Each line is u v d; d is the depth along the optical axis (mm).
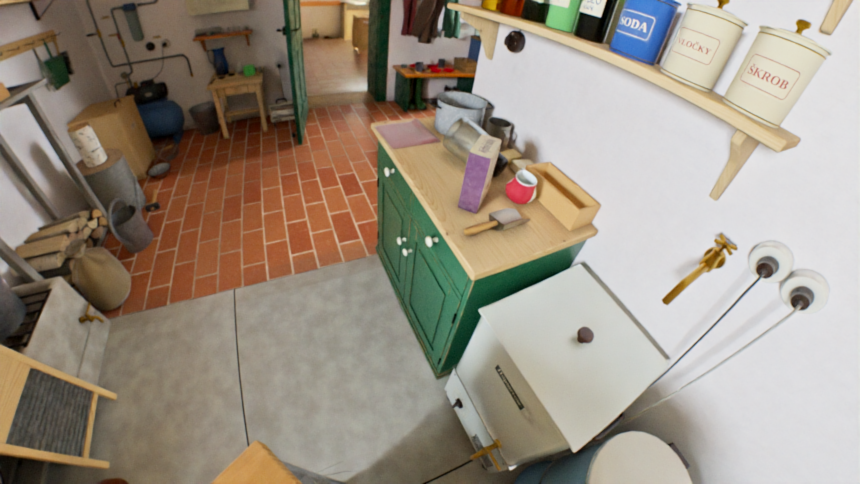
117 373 1055
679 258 666
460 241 786
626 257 820
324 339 1400
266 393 1163
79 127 1374
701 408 633
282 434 1053
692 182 601
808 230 396
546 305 801
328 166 2472
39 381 678
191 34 2247
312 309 1510
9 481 562
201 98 2670
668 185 660
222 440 983
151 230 1722
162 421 972
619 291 862
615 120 756
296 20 2280
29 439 568
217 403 1084
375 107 3481
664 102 616
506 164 993
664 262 707
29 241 1120
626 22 512
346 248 1845
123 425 913
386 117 3295
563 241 832
